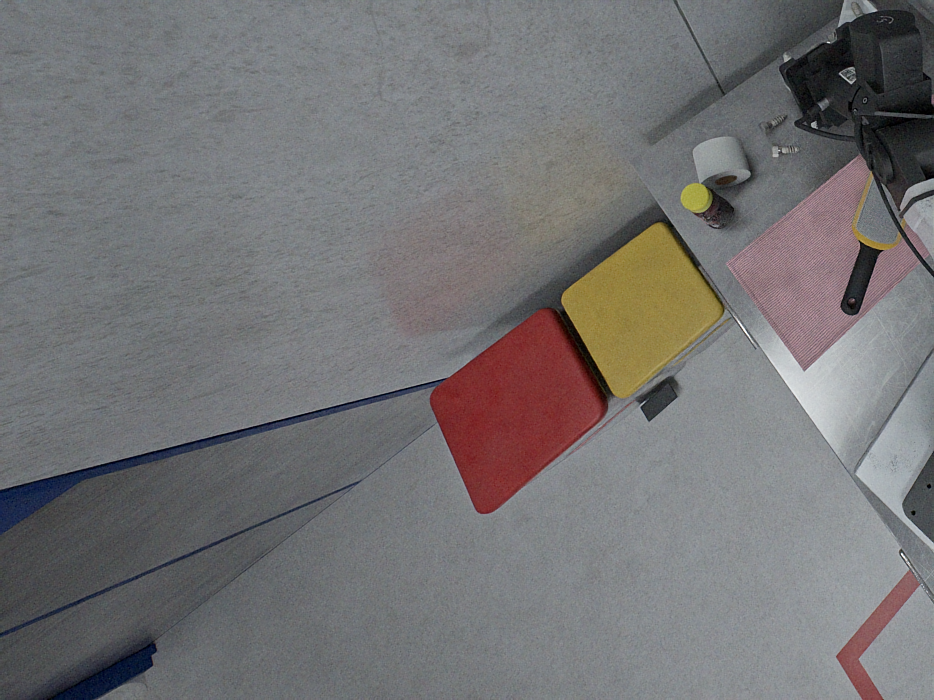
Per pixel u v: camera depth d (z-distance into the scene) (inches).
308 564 47.76
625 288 36.61
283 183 16.58
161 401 20.43
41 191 12.22
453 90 18.44
